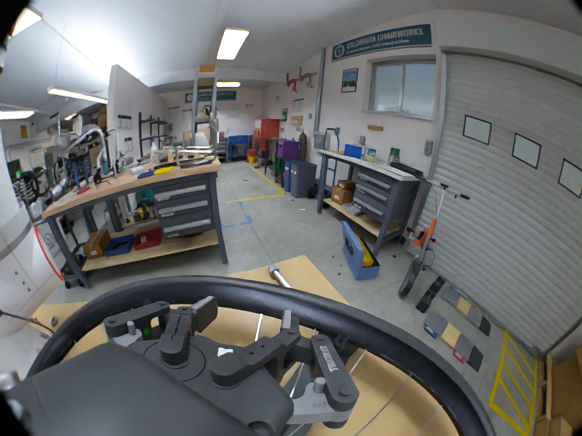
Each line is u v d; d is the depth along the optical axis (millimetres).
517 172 623
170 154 1022
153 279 174
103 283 818
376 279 1485
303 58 2702
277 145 3377
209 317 120
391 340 146
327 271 1557
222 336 215
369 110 1989
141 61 1239
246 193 3019
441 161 1354
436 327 929
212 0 670
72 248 880
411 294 1303
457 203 1276
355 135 2368
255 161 5566
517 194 660
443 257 1469
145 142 2368
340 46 1952
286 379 171
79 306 113
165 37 1000
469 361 559
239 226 2071
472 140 980
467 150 1059
